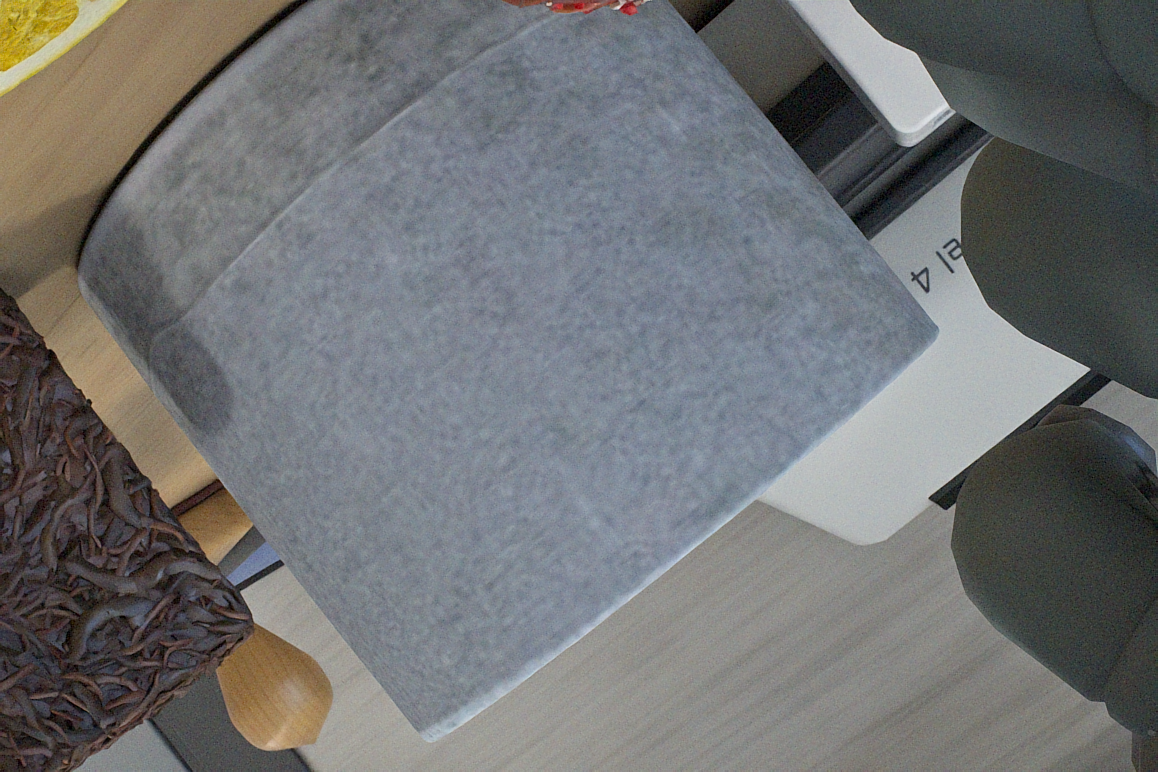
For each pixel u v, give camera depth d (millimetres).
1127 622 118
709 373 238
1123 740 651
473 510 239
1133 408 625
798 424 239
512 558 238
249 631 246
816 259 253
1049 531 121
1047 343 118
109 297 264
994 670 665
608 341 237
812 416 240
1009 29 68
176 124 243
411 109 239
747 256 246
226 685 529
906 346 255
